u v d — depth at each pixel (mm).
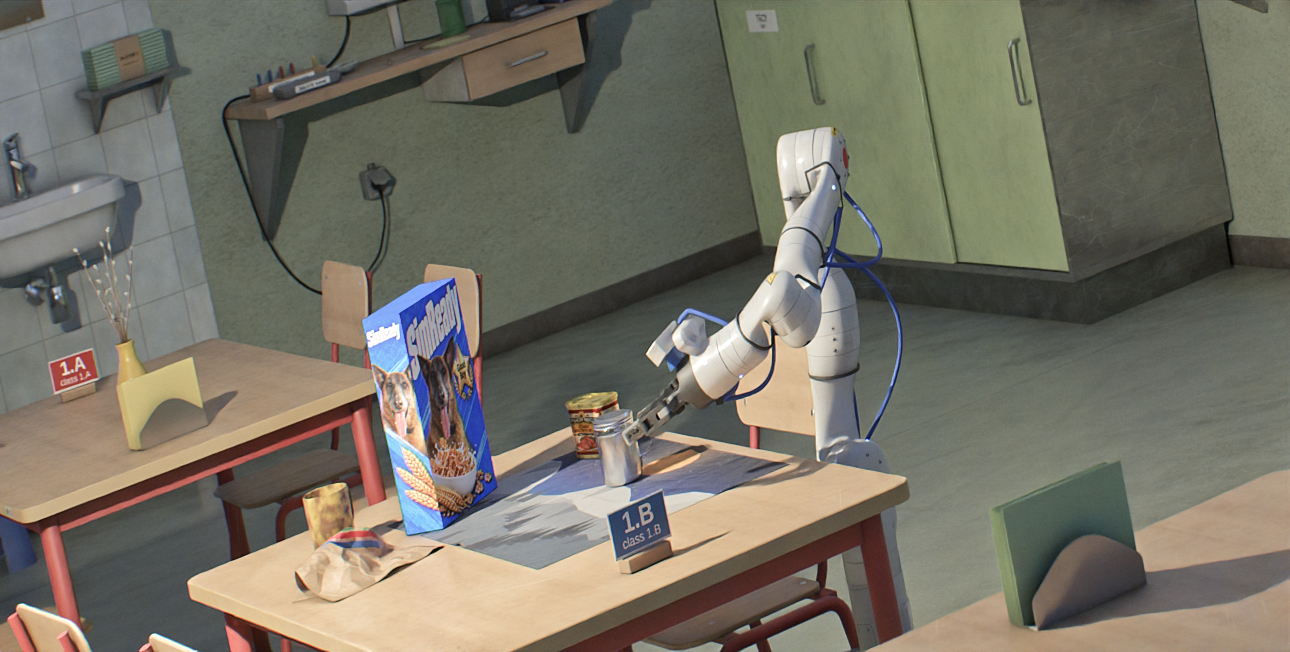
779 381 6355
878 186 10399
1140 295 9708
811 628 7597
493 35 11007
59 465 7501
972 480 8410
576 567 5534
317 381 7632
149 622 9248
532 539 5778
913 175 10196
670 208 11770
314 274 11181
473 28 11301
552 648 5211
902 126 10188
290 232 11141
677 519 5653
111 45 10669
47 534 7209
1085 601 4140
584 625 5236
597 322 11561
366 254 11263
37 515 7155
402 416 5993
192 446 7310
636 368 10693
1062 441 8532
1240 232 9813
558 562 5594
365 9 11055
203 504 10483
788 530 5407
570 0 11324
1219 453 8058
